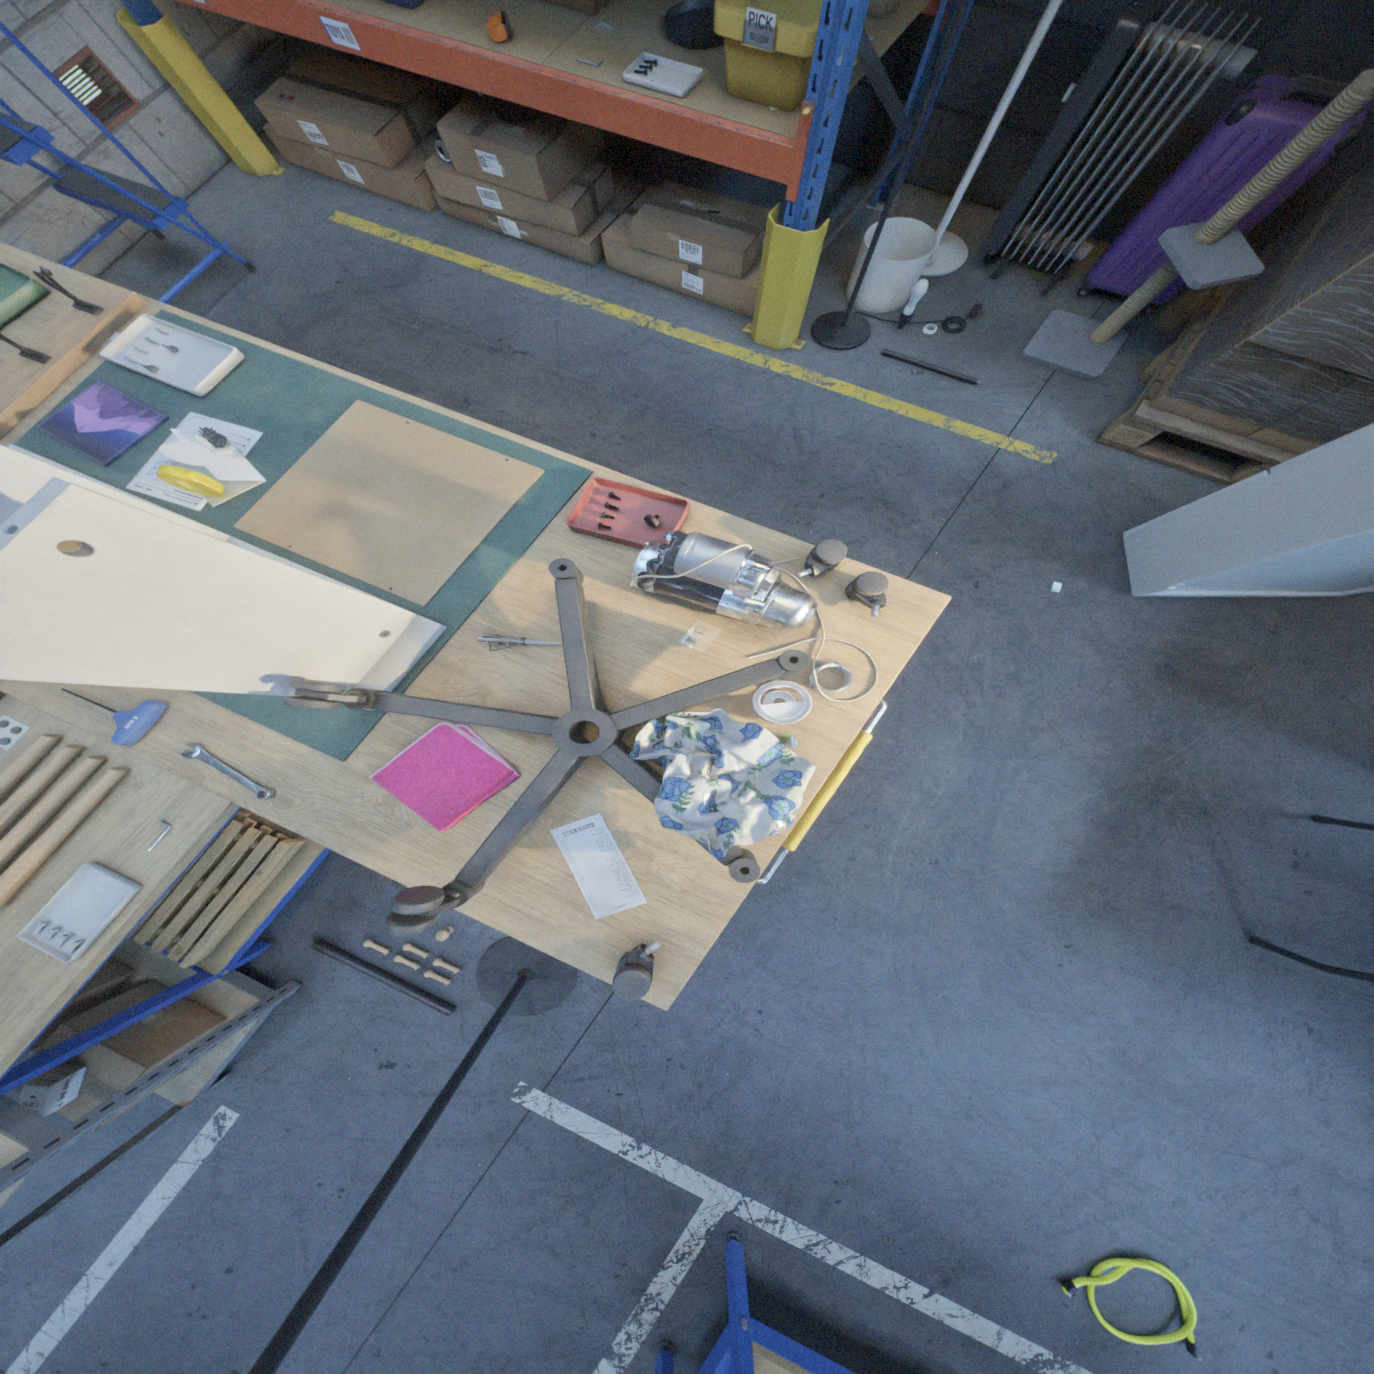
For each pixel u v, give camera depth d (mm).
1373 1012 1242
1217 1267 1149
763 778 541
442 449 644
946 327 1641
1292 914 1289
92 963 763
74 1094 1014
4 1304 1188
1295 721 1382
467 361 1670
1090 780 1364
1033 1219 1175
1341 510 989
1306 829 1328
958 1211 1181
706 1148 1217
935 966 1284
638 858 548
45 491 260
